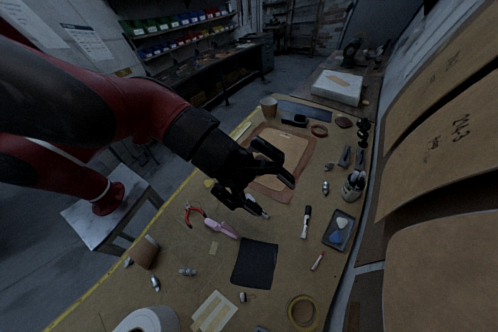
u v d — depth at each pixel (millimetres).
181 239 633
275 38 4963
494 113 210
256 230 629
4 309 1353
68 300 1294
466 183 244
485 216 159
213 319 449
